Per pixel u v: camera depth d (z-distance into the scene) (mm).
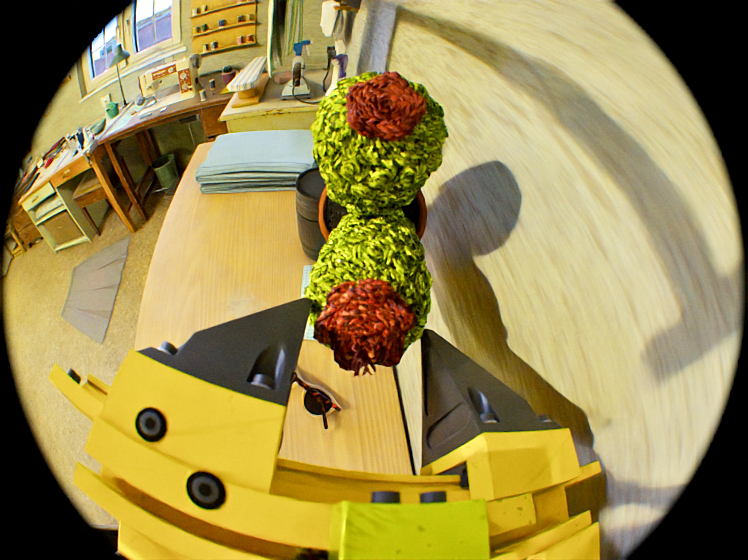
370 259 113
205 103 921
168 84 1067
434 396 99
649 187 58
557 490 60
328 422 376
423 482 64
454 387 88
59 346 867
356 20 523
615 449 70
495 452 60
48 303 954
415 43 228
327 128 90
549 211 118
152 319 401
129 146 1310
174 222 513
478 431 67
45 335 841
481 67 140
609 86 59
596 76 63
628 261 75
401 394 418
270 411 53
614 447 71
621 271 79
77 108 718
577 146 90
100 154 857
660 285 59
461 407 81
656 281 61
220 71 1154
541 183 120
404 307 109
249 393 56
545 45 81
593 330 95
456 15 141
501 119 139
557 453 63
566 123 92
